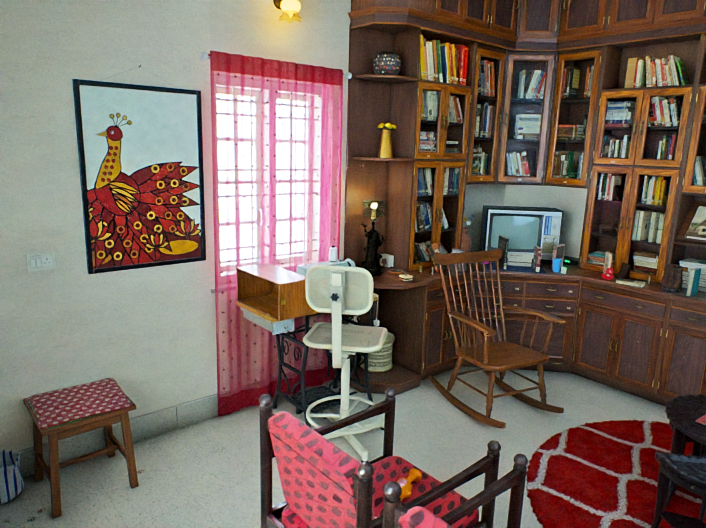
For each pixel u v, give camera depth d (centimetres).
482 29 396.2
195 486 282.9
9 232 261.8
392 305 423.1
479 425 354.4
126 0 276.3
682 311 367.6
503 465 310.3
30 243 268.5
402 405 378.6
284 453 191.0
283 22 335.8
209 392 350.1
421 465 307.8
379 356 407.6
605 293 406.8
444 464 309.5
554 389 411.6
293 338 340.3
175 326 326.4
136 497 272.8
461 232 446.2
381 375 405.5
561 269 424.9
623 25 386.2
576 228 471.1
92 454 281.3
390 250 423.3
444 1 370.0
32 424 284.5
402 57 390.0
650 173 395.2
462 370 441.7
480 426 353.2
